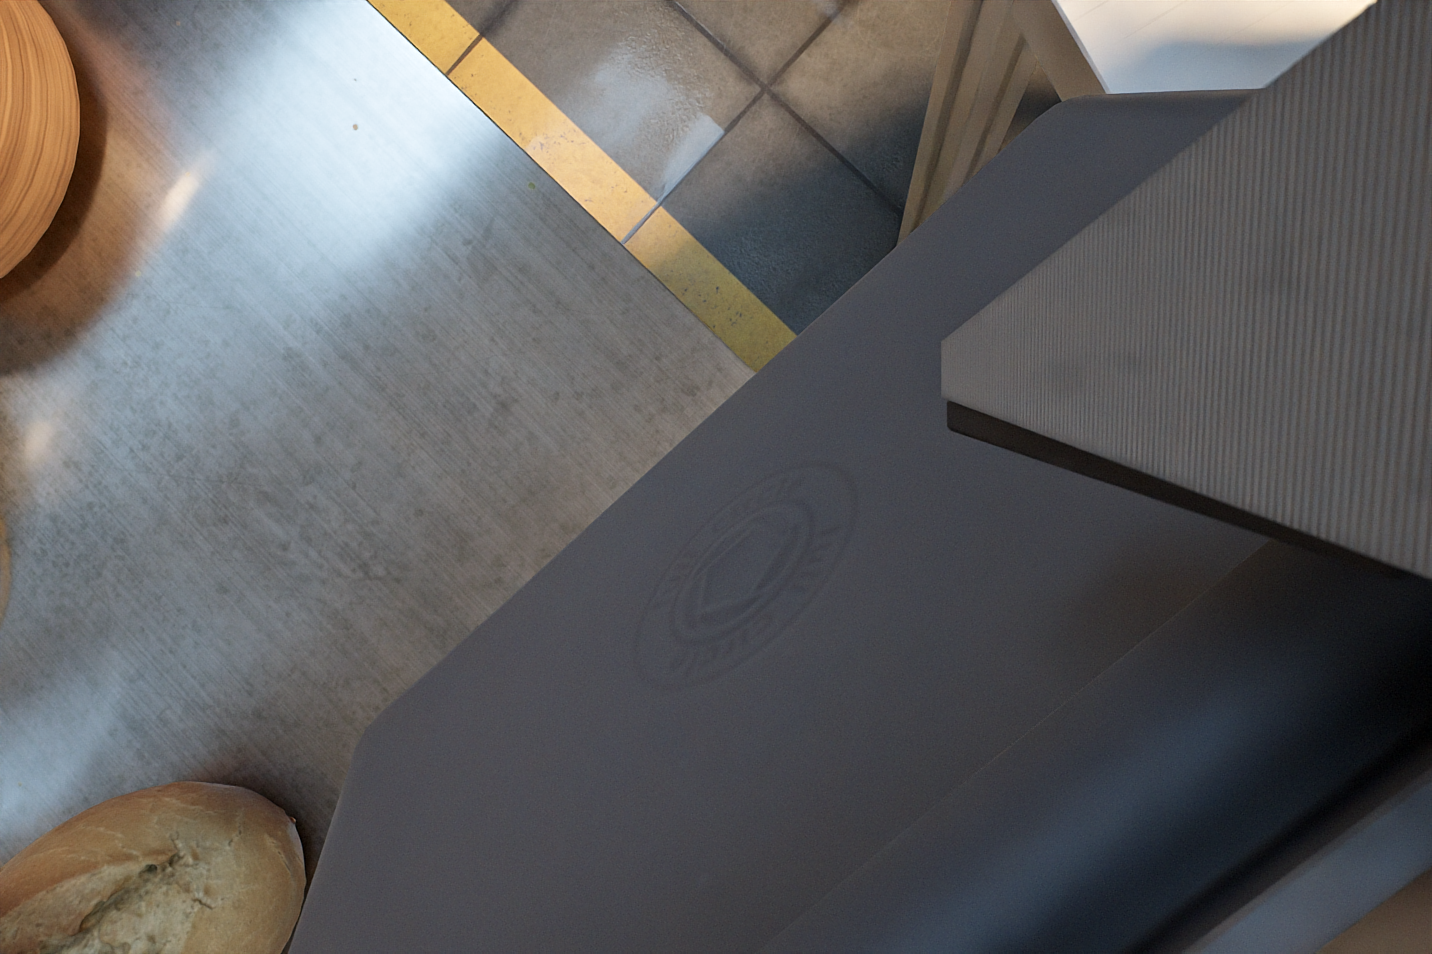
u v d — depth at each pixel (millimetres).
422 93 418
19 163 401
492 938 105
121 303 431
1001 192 150
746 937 78
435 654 411
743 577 121
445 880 121
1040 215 136
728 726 102
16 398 435
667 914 87
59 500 432
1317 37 425
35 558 432
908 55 1194
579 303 408
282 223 424
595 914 95
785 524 124
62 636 430
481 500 411
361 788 160
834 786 84
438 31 1261
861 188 1196
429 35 1262
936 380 123
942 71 625
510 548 409
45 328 435
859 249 1194
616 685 125
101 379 431
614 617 139
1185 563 75
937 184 772
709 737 103
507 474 410
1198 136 118
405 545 414
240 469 423
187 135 430
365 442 417
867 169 1195
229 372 425
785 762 91
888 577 101
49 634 431
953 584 93
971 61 569
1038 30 472
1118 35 435
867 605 100
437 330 415
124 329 431
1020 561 89
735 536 130
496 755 136
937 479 108
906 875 56
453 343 414
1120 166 128
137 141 432
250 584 421
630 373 405
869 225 1193
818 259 1199
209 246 427
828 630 102
